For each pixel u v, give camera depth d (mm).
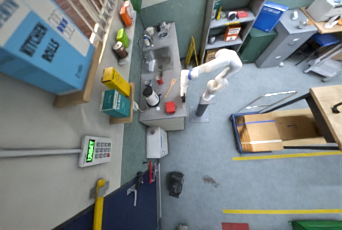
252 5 1295
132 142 961
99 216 474
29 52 210
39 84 290
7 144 244
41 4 230
